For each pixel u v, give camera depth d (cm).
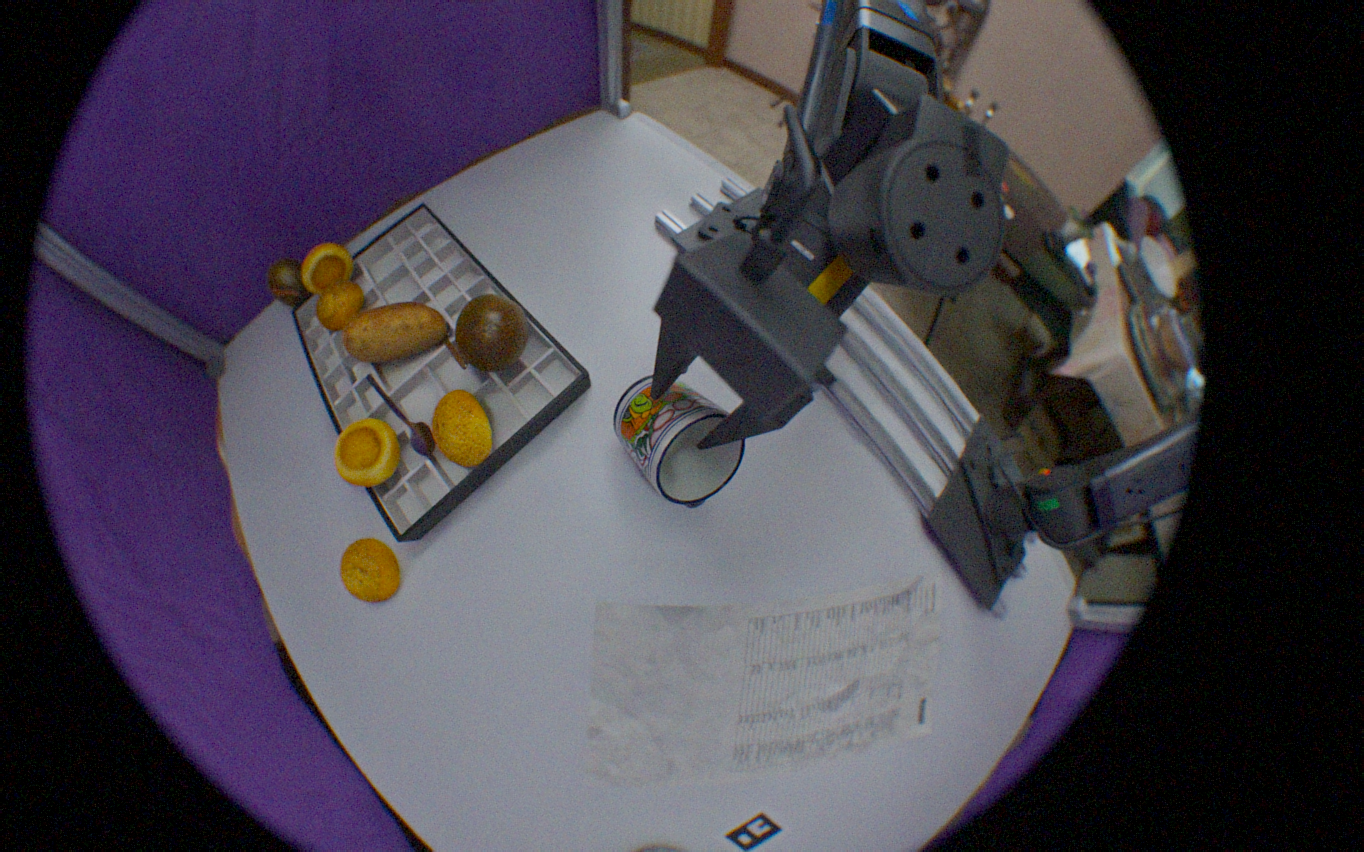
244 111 24.1
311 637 25.4
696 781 20.3
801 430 36.3
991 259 8.6
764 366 11.7
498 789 19.6
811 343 11.5
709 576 30.5
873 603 27.6
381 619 27.6
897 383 36.1
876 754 18.8
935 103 7.8
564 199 50.9
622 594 30.0
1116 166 49.9
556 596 29.9
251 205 33.6
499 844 15.5
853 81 13.9
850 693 23.3
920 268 9.7
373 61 31.6
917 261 9.7
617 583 30.4
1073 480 16.2
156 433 23.4
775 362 11.3
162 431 24.6
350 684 23.6
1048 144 77.8
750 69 205.0
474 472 30.8
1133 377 35.3
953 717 18.6
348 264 39.9
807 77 25.9
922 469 33.5
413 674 25.3
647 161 54.7
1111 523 11.0
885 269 11.1
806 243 17.1
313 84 29.4
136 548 13.7
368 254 43.7
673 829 17.2
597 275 44.9
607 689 25.7
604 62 52.3
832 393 37.1
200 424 32.4
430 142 47.2
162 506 19.9
